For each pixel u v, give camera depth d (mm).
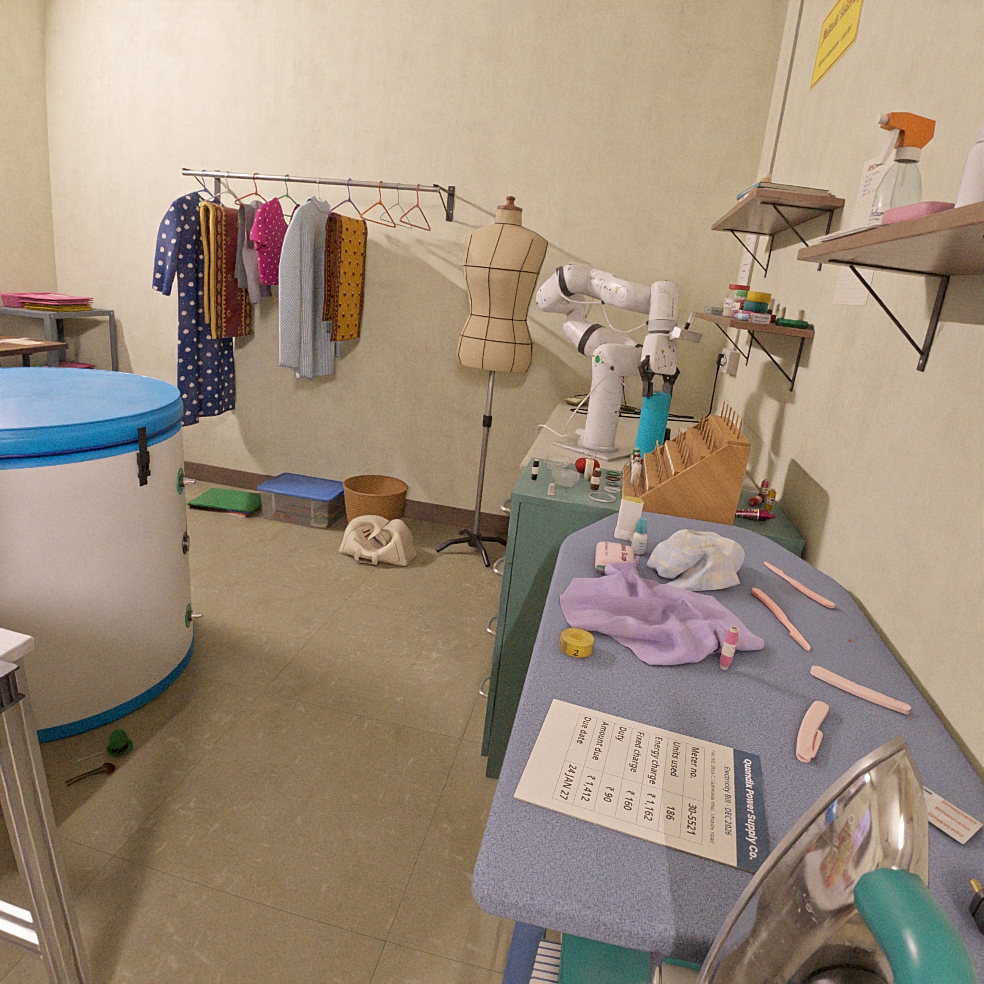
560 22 2492
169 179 3006
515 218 2468
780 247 1948
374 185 2588
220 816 1399
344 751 1646
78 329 3350
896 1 1194
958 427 797
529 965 512
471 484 3162
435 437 3127
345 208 2885
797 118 1945
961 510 762
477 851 1393
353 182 2600
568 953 847
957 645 723
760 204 1515
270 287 2874
